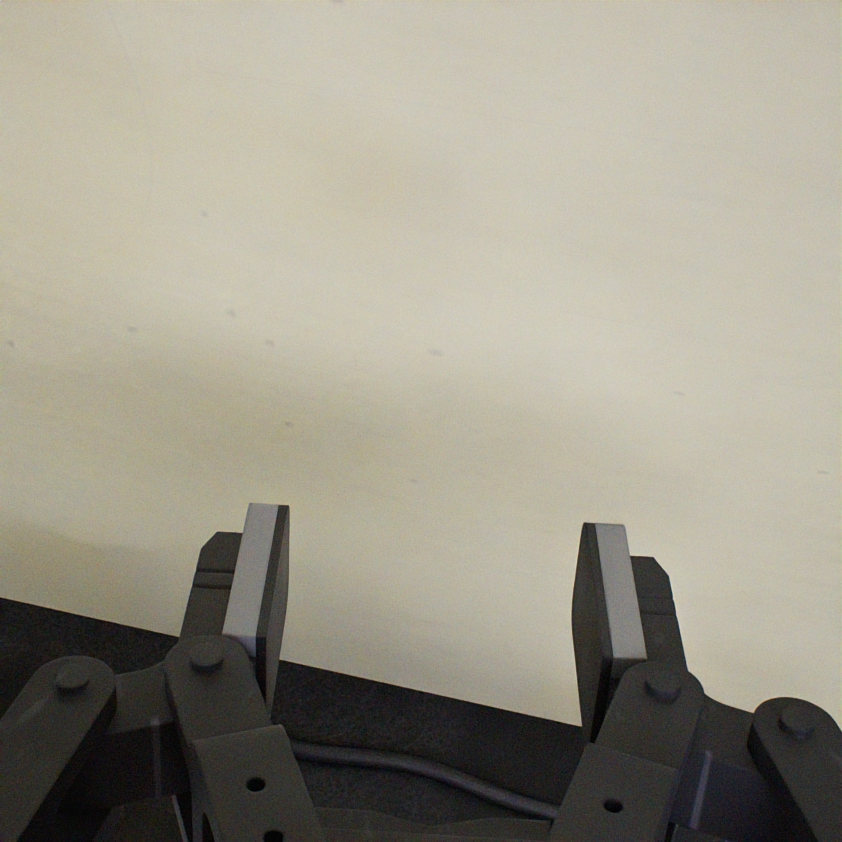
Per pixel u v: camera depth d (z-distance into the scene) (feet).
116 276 1.257
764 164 0.983
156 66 1.027
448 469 1.414
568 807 0.615
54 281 1.283
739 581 1.479
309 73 1.001
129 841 1.797
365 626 1.774
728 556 1.441
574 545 1.489
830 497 1.312
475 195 1.071
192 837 0.697
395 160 1.057
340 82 1.002
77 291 1.289
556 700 1.843
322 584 1.698
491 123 1.005
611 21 0.907
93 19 1.001
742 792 0.692
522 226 1.089
